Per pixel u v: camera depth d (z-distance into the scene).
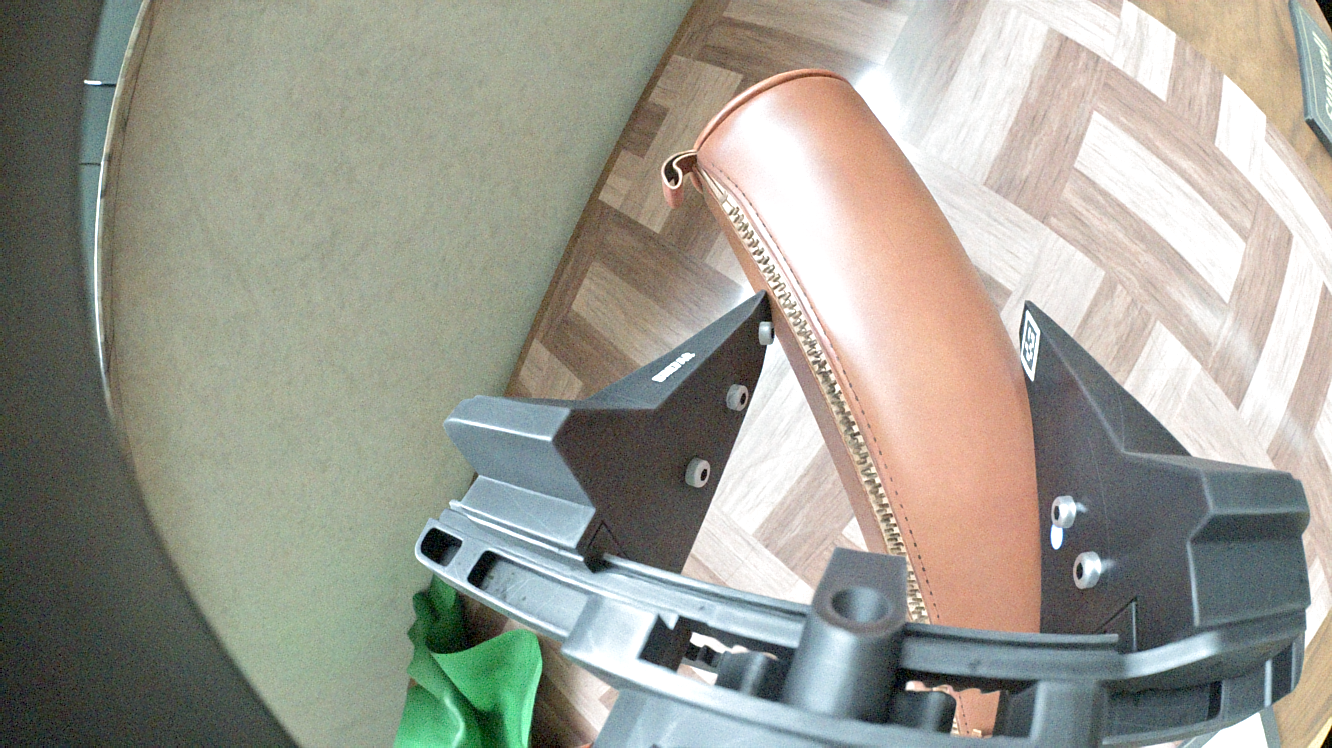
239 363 0.176
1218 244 0.084
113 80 0.067
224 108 0.111
